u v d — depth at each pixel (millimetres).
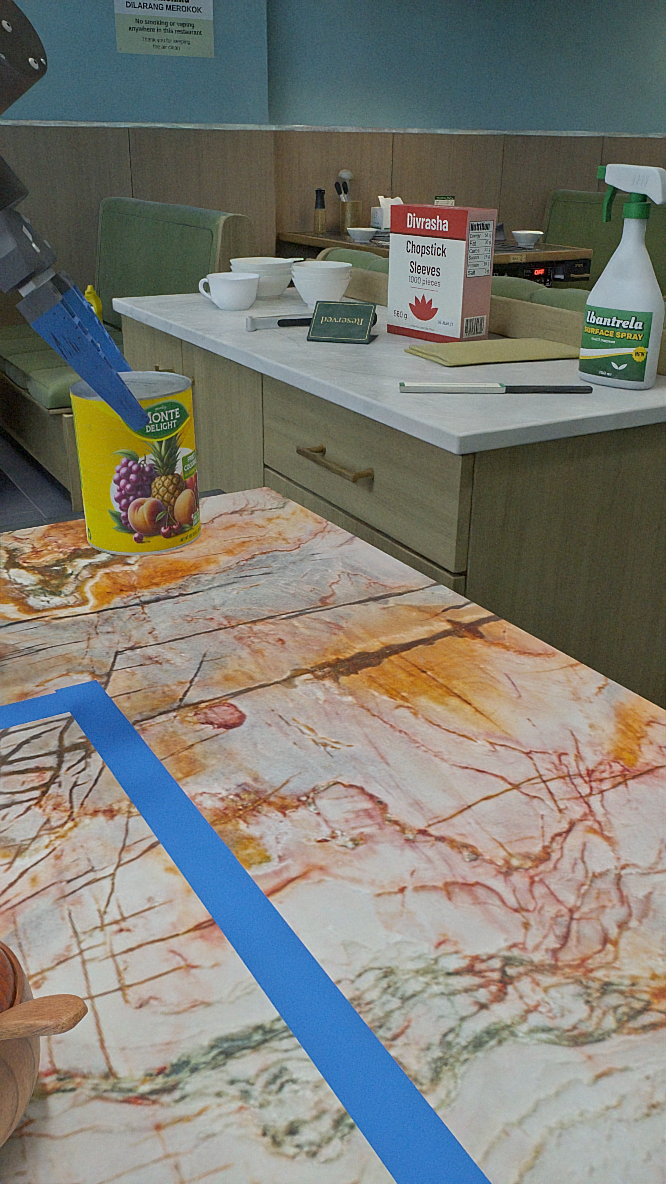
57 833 625
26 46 544
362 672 820
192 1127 440
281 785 674
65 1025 356
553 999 508
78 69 4022
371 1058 474
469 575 1210
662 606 1412
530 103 5185
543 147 5294
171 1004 502
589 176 5506
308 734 733
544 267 4079
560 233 5342
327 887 583
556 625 1318
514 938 547
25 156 4022
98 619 905
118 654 844
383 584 984
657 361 1320
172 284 3599
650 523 1337
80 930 549
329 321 1629
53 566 1016
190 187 4386
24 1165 423
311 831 630
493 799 663
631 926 556
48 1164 423
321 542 1085
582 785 678
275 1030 488
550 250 4047
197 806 652
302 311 1914
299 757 705
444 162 5040
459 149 5056
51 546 1066
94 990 510
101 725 740
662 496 1330
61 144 4071
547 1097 456
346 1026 491
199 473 1850
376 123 4810
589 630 1354
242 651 851
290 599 949
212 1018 495
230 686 796
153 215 3711
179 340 1810
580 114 5358
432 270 1590
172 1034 485
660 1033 489
